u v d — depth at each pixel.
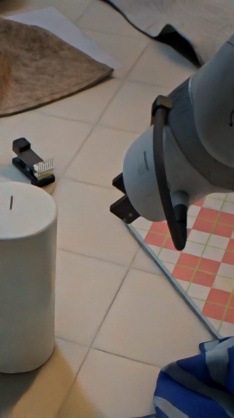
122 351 0.716
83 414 0.669
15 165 0.919
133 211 0.564
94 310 0.753
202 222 0.832
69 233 0.833
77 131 0.967
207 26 1.132
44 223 0.602
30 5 1.211
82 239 0.826
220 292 0.759
